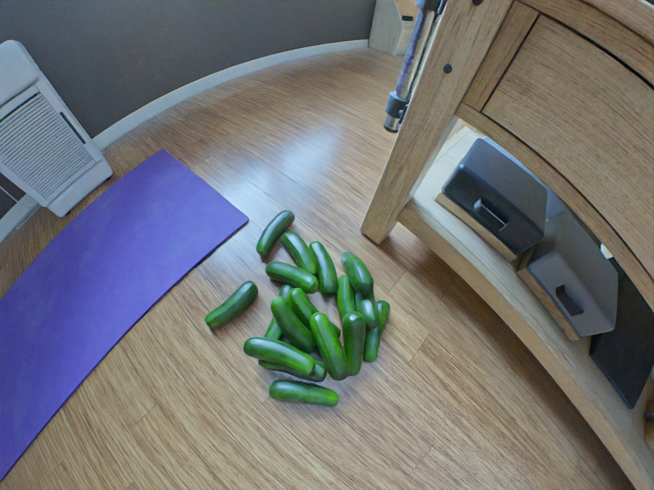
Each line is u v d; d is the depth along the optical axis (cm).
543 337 34.4
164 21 55.5
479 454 39.7
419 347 49.8
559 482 33.7
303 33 101.1
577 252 29.3
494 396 44.8
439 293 54.7
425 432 42.6
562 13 6.9
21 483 30.4
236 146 74.0
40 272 53.9
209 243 57.5
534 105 14.6
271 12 79.0
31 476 31.9
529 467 36.8
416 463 40.0
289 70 105.8
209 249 56.8
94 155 57.6
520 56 12.2
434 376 47.2
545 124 15.0
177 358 47.8
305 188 66.0
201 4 58.0
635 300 28.9
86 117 63.7
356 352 43.5
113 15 41.6
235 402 45.0
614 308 24.9
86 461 36.5
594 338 32.9
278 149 73.1
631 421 25.1
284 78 100.2
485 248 41.7
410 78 24.1
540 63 11.3
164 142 77.1
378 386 46.7
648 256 11.8
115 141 80.7
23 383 40.5
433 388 46.2
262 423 43.6
